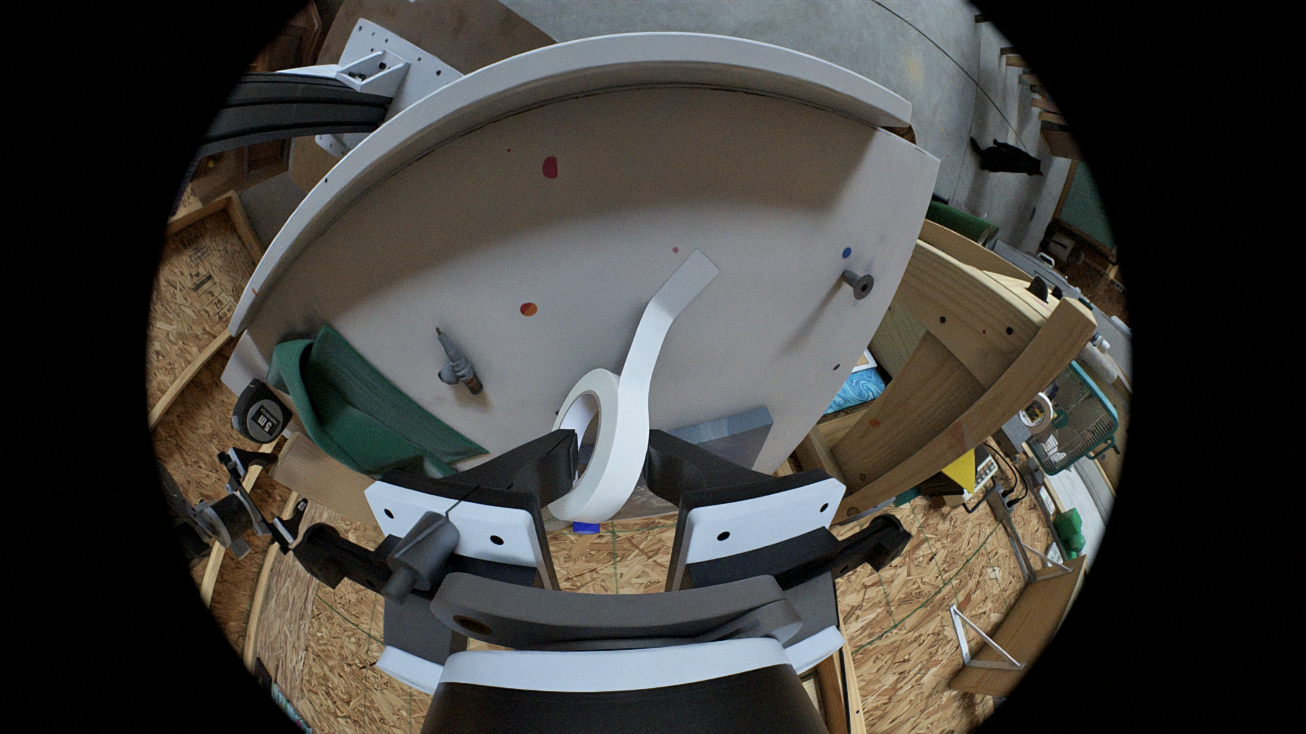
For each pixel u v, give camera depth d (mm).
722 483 66
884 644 172
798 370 162
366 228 61
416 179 56
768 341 138
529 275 97
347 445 111
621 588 396
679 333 128
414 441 178
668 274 104
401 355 114
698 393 167
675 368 147
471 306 102
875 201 74
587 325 119
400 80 106
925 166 53
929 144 383
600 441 96
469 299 99
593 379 128
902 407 247
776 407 195
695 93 52
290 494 439
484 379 137
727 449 200
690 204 82
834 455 419
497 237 82
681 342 133
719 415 191
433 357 120
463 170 60
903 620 189
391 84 101
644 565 430
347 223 55
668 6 240
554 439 96
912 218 76
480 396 148
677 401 171
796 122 56
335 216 51
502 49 131
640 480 230
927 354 198
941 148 369
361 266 72
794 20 217
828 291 114
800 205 81
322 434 91
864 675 143
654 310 114
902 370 245
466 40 105
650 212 84
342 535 400
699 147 66
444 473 211
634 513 344
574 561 444
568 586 401
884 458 280
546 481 82
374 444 136
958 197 501
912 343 511
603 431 97
